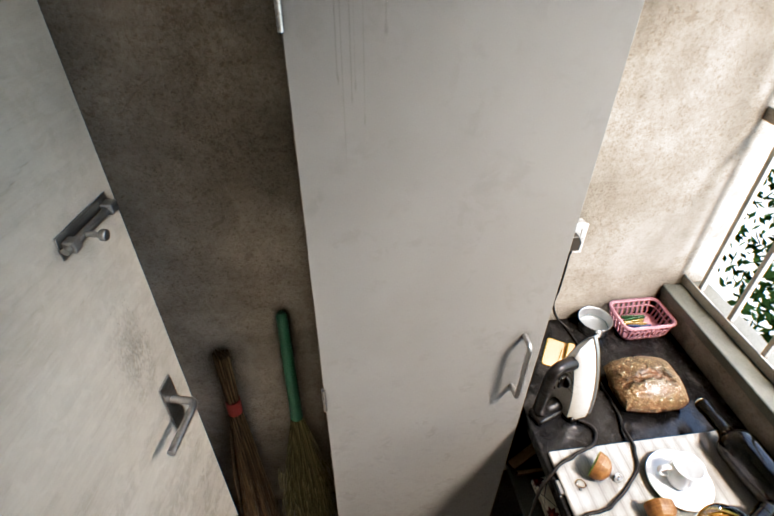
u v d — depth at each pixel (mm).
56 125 648
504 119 672
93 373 751
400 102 638
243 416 1401
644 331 1314
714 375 1215
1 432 585
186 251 1089
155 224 1037
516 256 831
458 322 913
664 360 1206
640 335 1346
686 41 946
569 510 978
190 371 1329
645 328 1293
